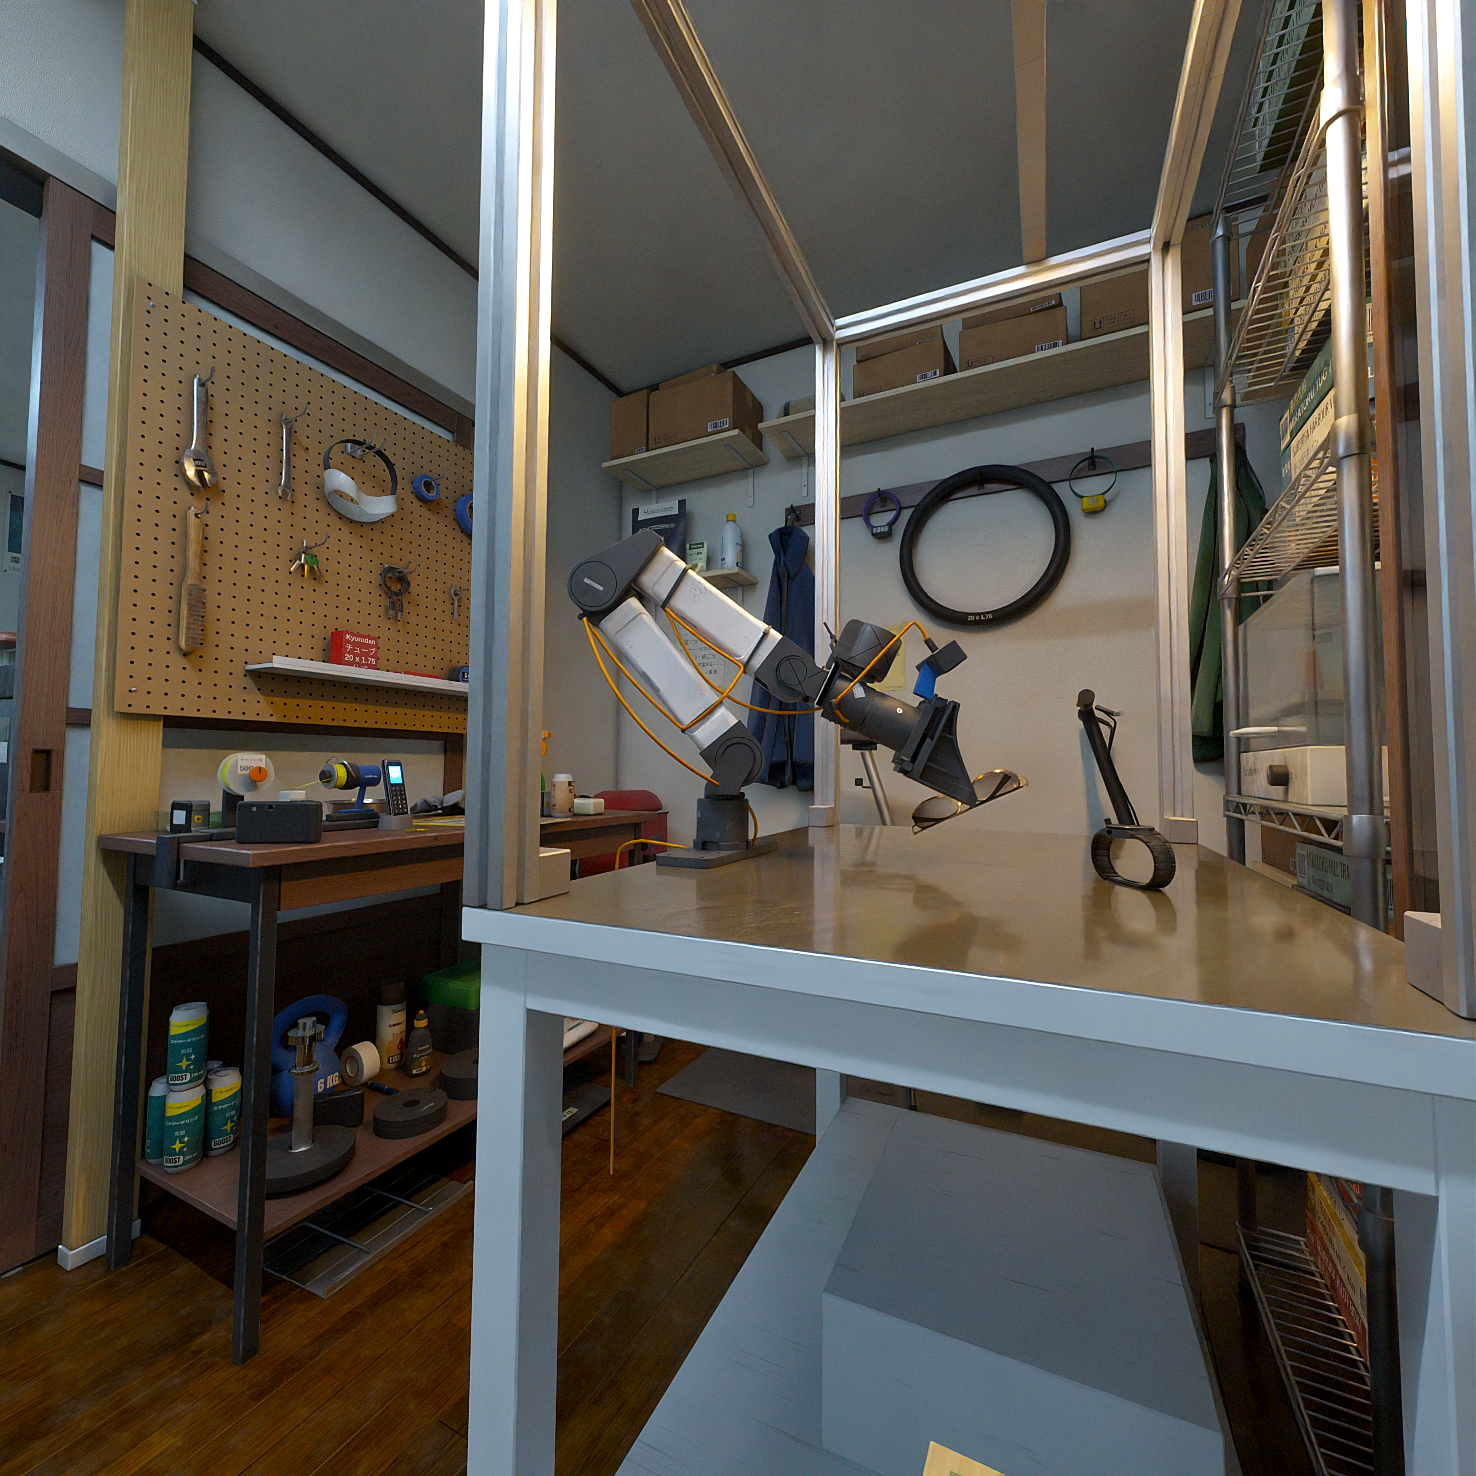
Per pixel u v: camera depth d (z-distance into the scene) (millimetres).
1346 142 628
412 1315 1017
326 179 1628
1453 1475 270
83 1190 1121
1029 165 952
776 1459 584
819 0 1308
